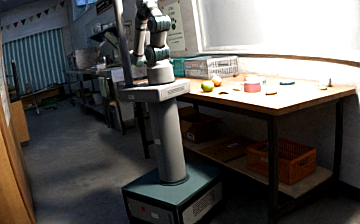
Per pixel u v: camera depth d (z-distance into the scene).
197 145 2.802
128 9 4.318
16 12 7.478
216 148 2.617
